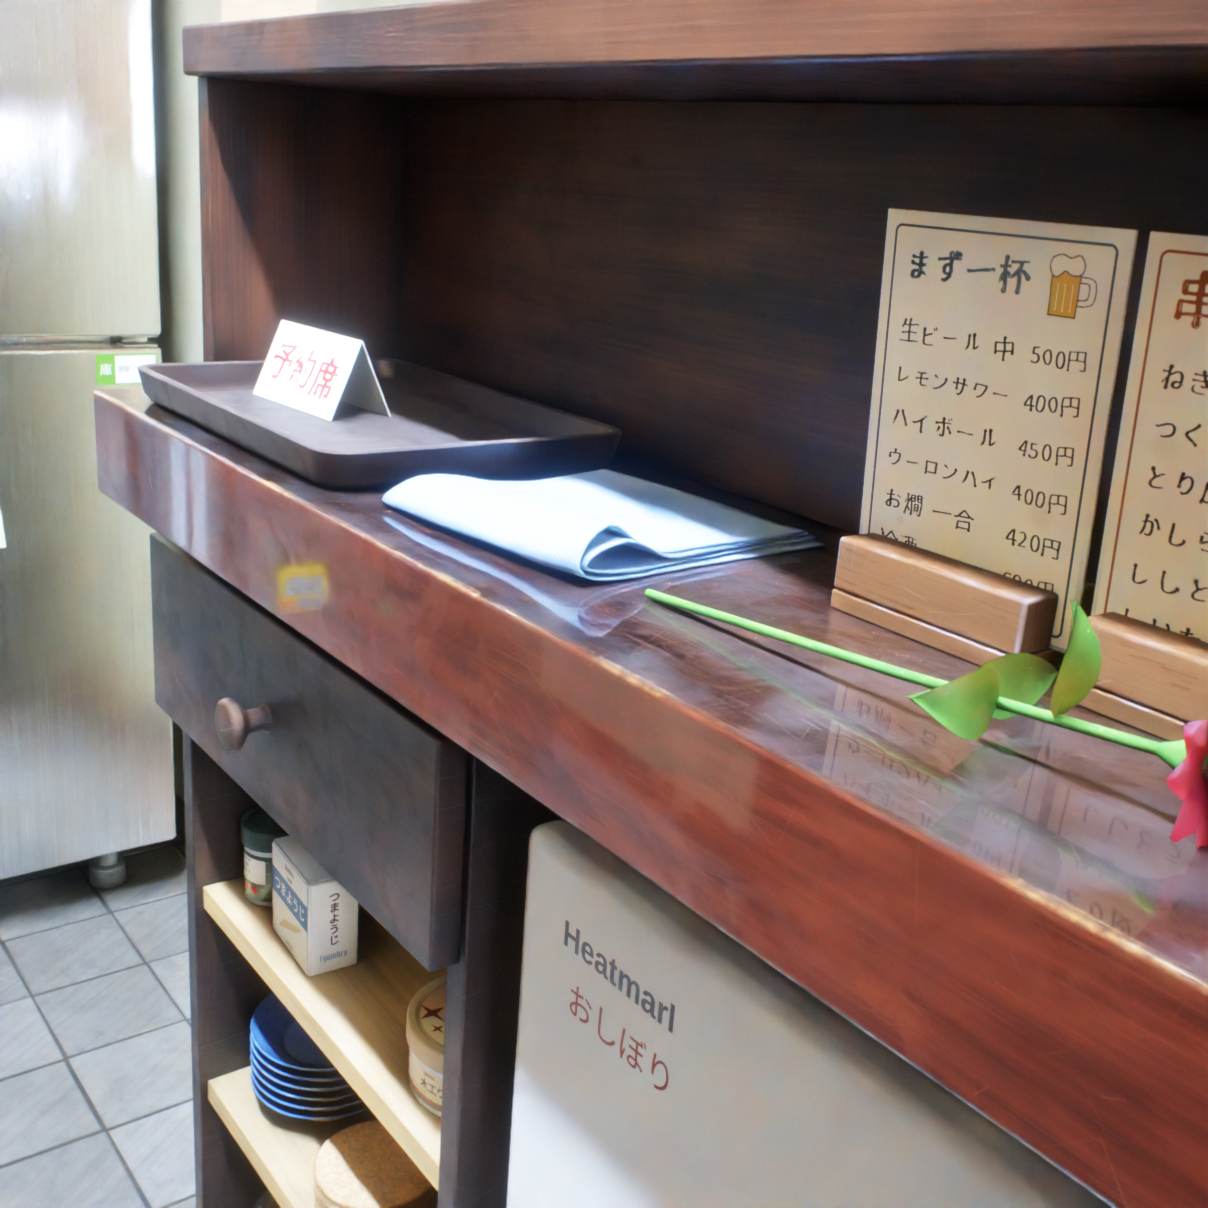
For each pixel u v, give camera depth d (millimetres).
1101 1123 324
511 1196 687
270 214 904
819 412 666
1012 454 484
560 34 542
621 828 468
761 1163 521
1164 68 374
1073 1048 328
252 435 719
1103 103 519
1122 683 441
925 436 515
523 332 864
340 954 921
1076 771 404
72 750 1873
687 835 439
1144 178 515
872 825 372
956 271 489
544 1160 655
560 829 626
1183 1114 306
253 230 901
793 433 682
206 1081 1069
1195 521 432
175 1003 1815
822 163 643
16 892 2046
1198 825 357
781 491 695
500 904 685
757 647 490
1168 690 429
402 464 674
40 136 1625
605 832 476
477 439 792
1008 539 493
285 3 1725
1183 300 422
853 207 632
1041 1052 335
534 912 632
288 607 674
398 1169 946
